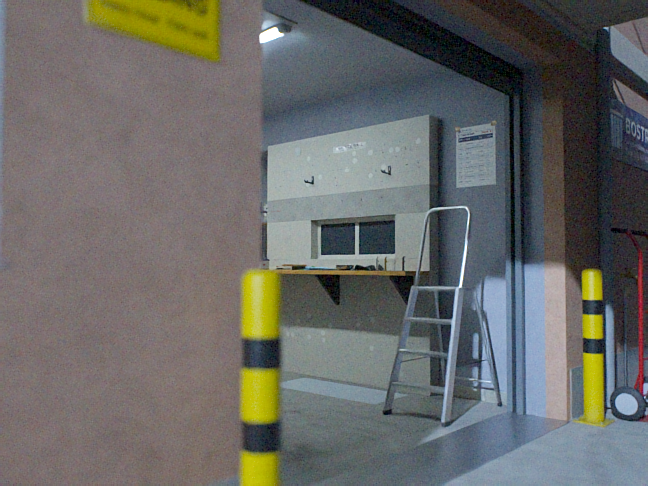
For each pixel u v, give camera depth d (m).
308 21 3.516
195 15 1.695
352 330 4.767
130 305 1.532
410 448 3.030
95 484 1.454
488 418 3.631
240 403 1.784
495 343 4.071
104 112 1.493
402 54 4.060
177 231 1.639
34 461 1.352
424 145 4.360
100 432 1.466
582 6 3.468
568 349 3.621
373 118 4.839
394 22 2.902
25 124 1.355
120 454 1.503
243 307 1.673
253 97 1.849
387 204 4.570
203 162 1.707
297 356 5.174
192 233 1.675
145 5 1.580
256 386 1.634
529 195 3.773
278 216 5.387
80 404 1.431
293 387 4.552
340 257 4.982
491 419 3.608
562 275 3.619
